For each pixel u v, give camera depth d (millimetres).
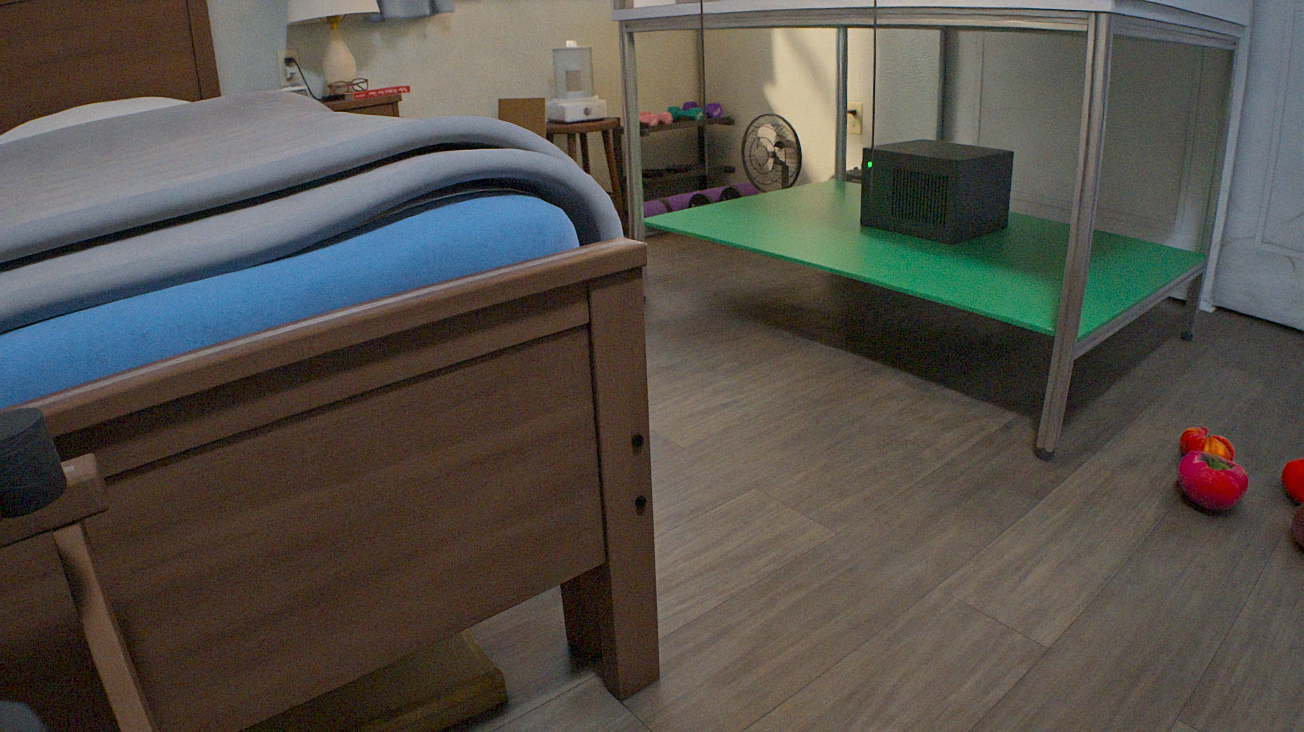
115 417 477
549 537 759
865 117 2707
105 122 1231
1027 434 1404
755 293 2226
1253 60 1676
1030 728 801
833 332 1924
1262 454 1262
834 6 1370
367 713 850
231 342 537
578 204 757
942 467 1323
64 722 515
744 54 3072
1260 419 1381
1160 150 1941
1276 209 1748
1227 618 905
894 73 2548
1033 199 2319
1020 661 896
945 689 872
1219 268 1928
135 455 500
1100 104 1050
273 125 1089
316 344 552
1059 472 1276
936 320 1967
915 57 2461
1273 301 1822
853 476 1318
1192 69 1791
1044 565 1058
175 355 522
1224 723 754
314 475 593
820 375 1698
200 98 2158
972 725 817
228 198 652
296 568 606
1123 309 1345
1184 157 1888
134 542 518
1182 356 1685
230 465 548
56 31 1843
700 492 1305
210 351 523
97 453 483
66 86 1910
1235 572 985
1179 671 838
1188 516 1121
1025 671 880
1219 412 1422
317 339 551
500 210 673
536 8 2777
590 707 894
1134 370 1630
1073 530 1124
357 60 2458
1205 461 1130
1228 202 1843
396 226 640
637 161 2034
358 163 712
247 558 577
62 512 414
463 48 2665
